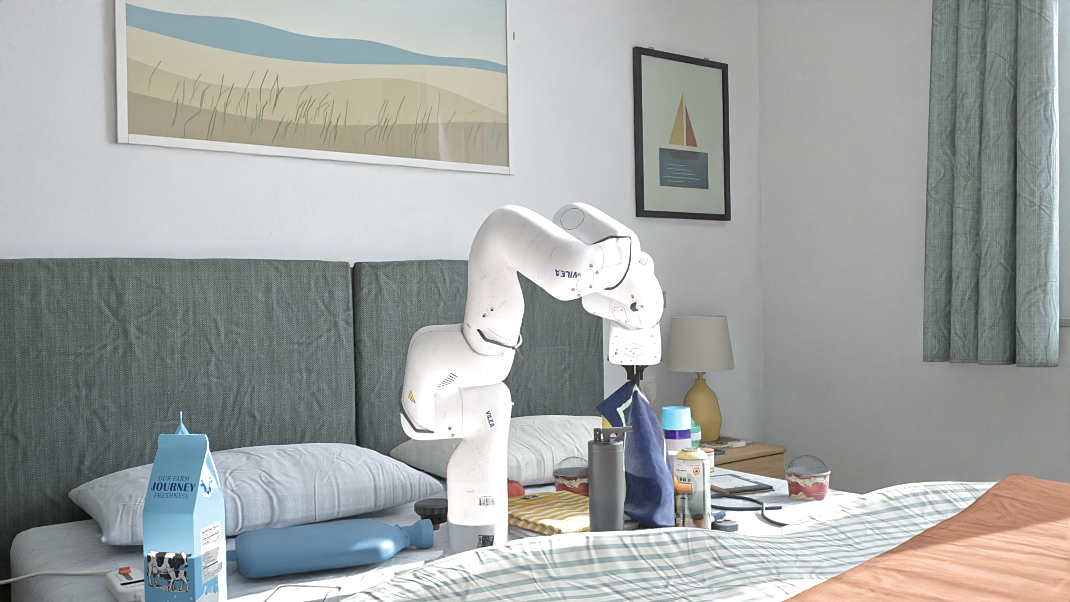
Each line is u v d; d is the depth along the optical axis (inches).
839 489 122.78
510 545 49.13
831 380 123.43
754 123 131.91
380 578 57.99
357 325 92.64
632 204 118.02
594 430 60.80
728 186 127.23
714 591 45.99
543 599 44.99
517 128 107.45
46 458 75.74
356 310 92.71
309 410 89.04
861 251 119.21
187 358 82.22
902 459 115.07
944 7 100.93
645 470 68.95
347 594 54.97
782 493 80.05
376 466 74.56
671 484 69.00
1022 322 94.29
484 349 52.06
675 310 122.46
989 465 106.02
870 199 117.96
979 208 99.15
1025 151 93.94
